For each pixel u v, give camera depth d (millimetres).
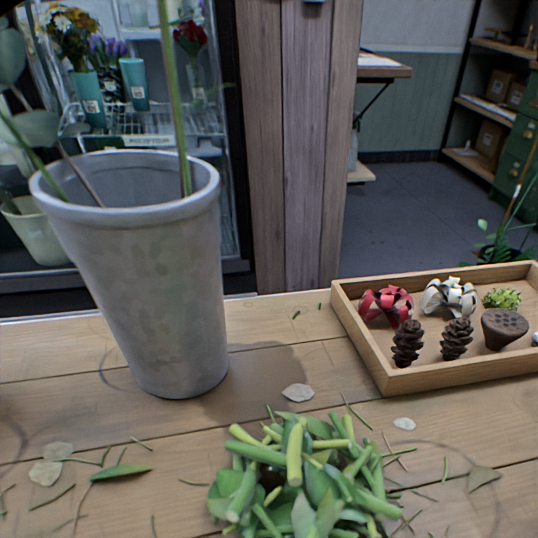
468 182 3729
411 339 450
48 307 1905
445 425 439
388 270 2557
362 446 414
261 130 1615
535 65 2749
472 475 394
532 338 523
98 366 474
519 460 412
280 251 2017
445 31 3347
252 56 1445
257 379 472
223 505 326
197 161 352
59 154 1469
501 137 3663
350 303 524
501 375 492
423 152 4008
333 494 331
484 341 529
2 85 305
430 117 3793
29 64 1280
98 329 520
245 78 1484
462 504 374
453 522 361
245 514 330
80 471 377
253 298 586
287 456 333
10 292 1774
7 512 345
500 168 3241
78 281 1816
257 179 1743
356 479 362
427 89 3618
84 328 520
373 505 328
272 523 320
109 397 442
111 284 326
